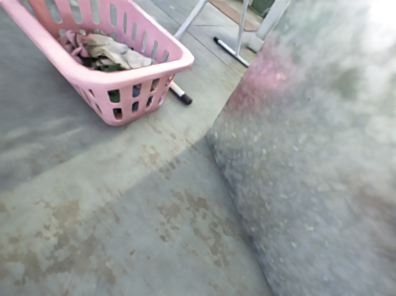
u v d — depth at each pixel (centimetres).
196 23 115.0
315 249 25.0
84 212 29.1
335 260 22.6
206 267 31.9
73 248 26.0
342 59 19.5
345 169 20.4
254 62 31.5
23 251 23.7
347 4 18.5
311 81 22.8
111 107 33.9
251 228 37.4
